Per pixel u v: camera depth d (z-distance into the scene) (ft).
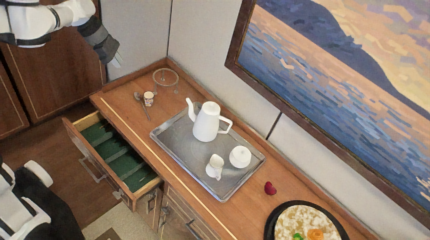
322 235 3.879
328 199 4.219
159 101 4.879
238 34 3.861
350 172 3.813
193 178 4.150
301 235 3.858
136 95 4.856
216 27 4.235
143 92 4.934
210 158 4.041
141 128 4.497
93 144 4.645
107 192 6.805
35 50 5.910
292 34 3.373
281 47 3.559
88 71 7.237
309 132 3.819
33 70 6.165
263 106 4.338
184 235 4.835
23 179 5.937
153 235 6.418
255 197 4.144
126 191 4.003
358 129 3.366
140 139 4.376
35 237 4.923
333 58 3.169
